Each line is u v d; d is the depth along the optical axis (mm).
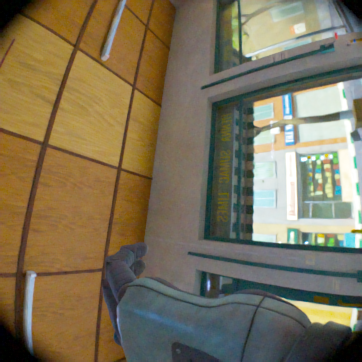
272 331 88
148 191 2862
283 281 1677
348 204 11271
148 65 3028
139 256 229
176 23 3588
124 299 132
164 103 3183
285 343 84
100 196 2264
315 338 79
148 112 2969
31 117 1726
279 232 11811
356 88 6138
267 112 14037
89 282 2064
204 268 2137
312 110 12356
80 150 2108
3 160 1533
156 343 115
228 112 2861
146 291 129
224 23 3351
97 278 2144
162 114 3146
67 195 1968
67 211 1955
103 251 2239
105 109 2383
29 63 1701
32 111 1733
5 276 1448
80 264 2010
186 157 2652
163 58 3331
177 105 2995
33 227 1690
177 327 109
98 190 2250
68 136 2009
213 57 2951
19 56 1621
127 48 2700
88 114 2202
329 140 11317
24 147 1673
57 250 1840
